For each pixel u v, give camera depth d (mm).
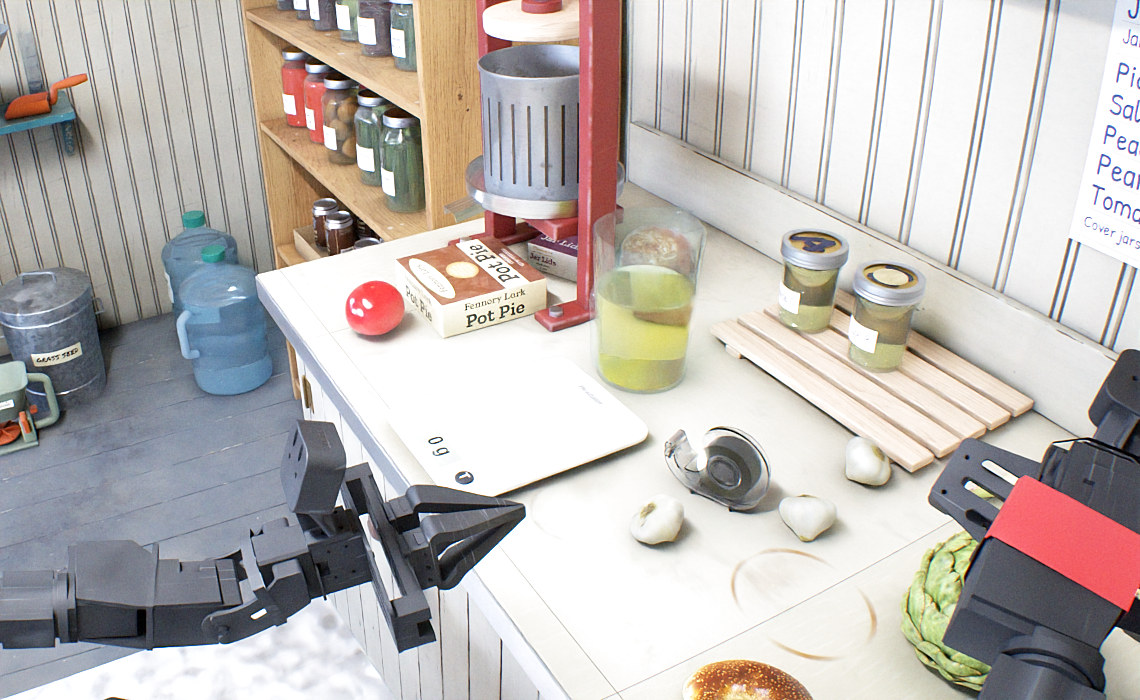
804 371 964
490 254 1222
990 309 909
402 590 610
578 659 702
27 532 2241
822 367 966
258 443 2481
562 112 1080
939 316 978
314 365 1144
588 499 863
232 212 3098
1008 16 823
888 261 948
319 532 608
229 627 601
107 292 3057
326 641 942
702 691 634
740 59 1213
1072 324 832
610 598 753
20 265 2917
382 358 1116
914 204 1002
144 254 3050
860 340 944
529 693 840
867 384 929
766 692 619
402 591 609
